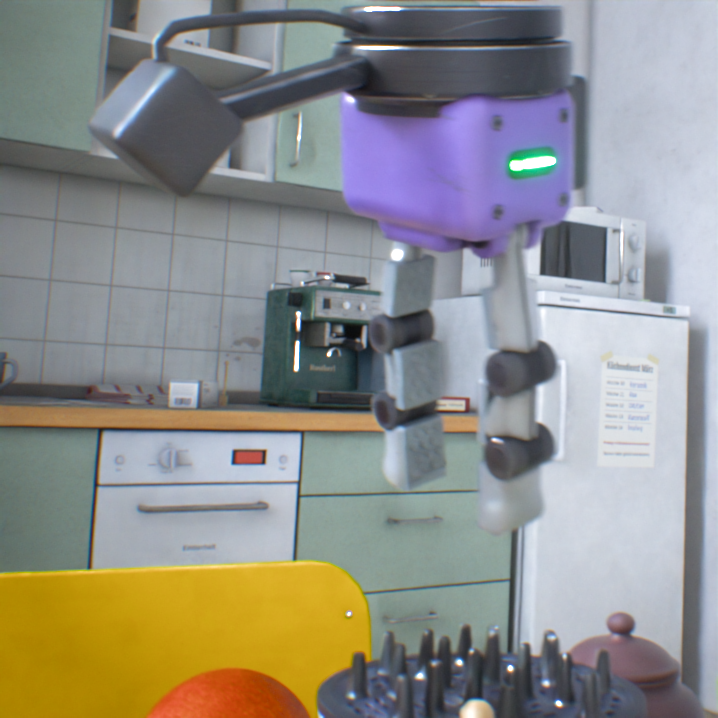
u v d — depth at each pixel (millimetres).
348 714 444
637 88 3621
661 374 3033
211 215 2920
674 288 3377
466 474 2673
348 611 998
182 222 2869
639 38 3641
